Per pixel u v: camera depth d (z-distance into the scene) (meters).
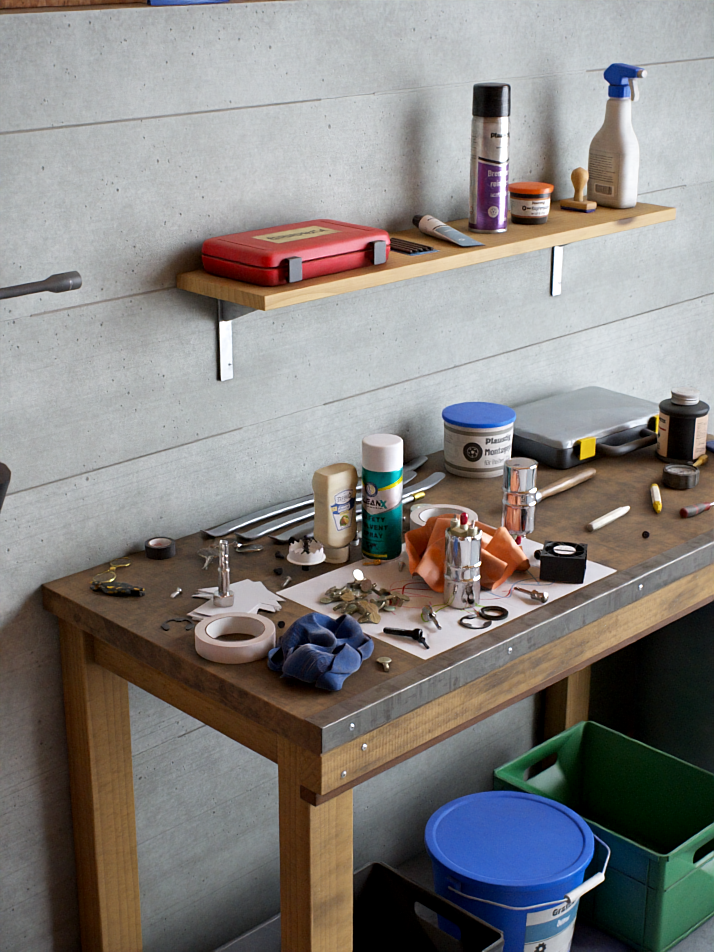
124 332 2.261
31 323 2.143
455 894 2.614
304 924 2.023
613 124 2.773
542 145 2.825
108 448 2.293
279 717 1.918
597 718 3.455
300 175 2.426
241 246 2.240
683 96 3.097
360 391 2.647
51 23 2.049
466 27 2.608
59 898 2.446
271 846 2.777
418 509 2.480
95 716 2.315
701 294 3.326
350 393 2.631
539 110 2.794
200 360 2.377
